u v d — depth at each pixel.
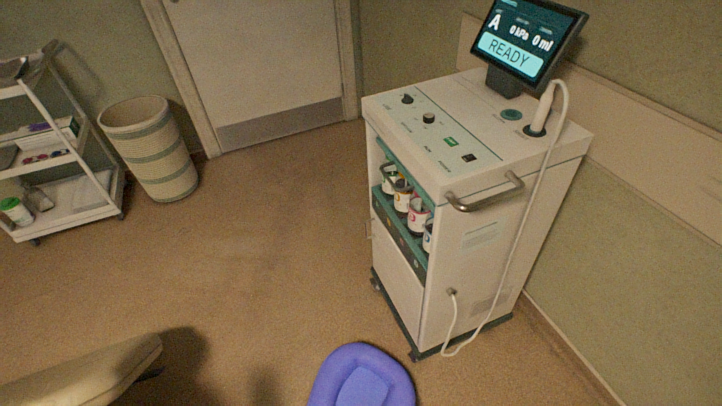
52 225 1.868
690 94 0.742
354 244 1.818
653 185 0.866
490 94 0.966
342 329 1.499
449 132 0.852
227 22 1.966
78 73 1.861
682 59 0.736
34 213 1.946
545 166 0.802
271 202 2.079
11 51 1.707
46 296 1.713
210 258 1.813
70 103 1.932
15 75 1.487
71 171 2.155
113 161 2.133
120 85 1.967
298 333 1.499
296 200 2.078
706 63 0.702
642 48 0.799
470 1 1.262
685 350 0.922
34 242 1.920
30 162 1.707
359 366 1.360
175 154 1.988
